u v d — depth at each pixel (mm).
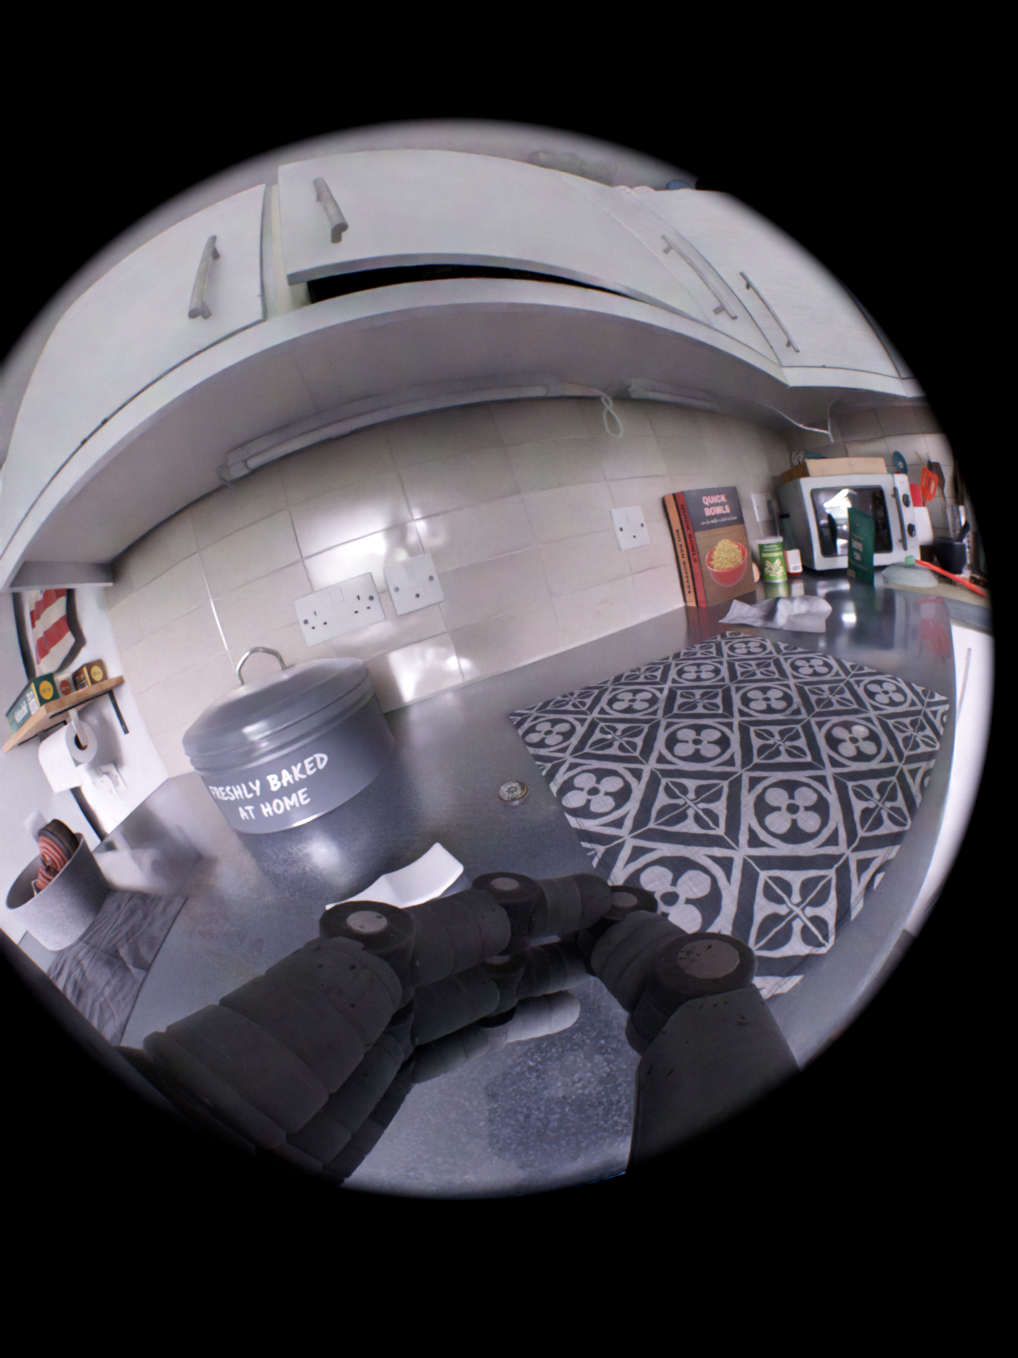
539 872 170
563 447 525
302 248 103
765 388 341
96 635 447
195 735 267
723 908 91
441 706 513
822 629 260
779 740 168
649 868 139
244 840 271
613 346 314
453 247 133
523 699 440
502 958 57
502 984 50
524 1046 66
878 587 245
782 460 610
